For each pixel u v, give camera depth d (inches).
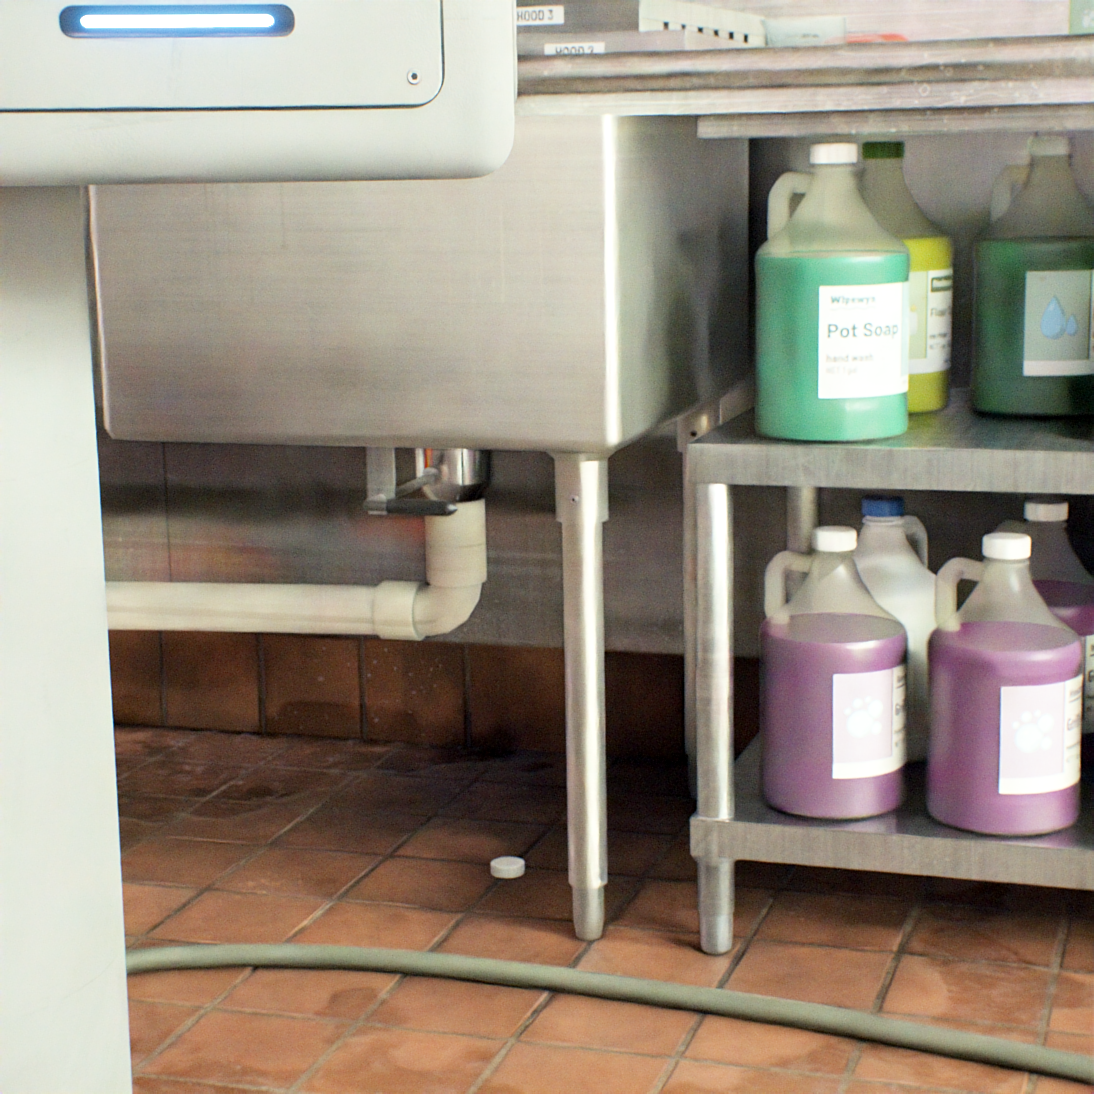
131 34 21.54
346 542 121.00
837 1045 80.52
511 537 117.98
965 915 93.63
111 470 124.59
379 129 21.95
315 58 21.72
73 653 27.47
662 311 90.86
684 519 107.83
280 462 121.29
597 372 84.84
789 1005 82.07
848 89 80.19
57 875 27.44
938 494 110.55
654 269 89.33
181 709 125.87
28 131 21.71
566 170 83.70
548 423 85.84
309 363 88.45
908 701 94.44
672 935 91.80
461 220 85.35
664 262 90.85
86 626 27.80
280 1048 81.22
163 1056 80.79
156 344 90.36
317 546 121.58
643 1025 82.58
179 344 90.04
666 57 80.71
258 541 122.62
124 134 21.78
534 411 85.92
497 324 85.71
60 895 27.52
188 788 114.33
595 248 83.93
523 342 85.52
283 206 87.50
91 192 90.07
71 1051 27.96
